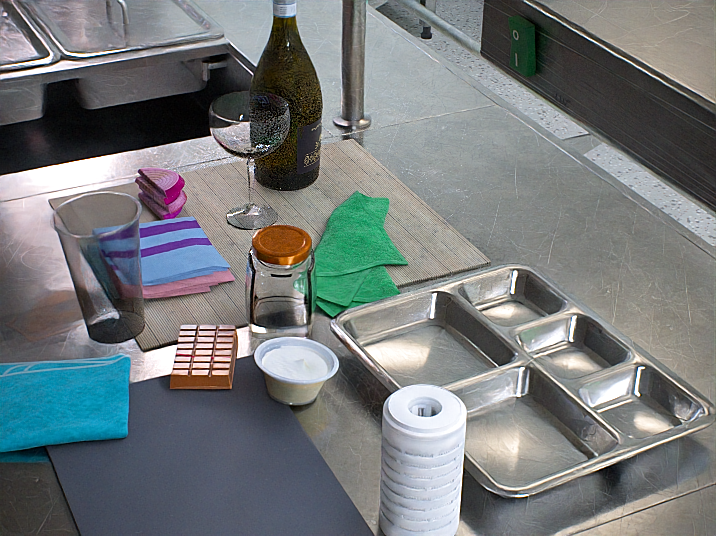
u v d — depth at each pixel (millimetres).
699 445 1260
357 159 1756
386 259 1518
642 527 1161
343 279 1486
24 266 1515
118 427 1239
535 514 1173
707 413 1253
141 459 1219
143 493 1179
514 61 807
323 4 2263
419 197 1675
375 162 1749
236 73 2110
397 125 1855
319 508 1167
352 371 1352
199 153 1769
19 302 1450
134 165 1736
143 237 1533
